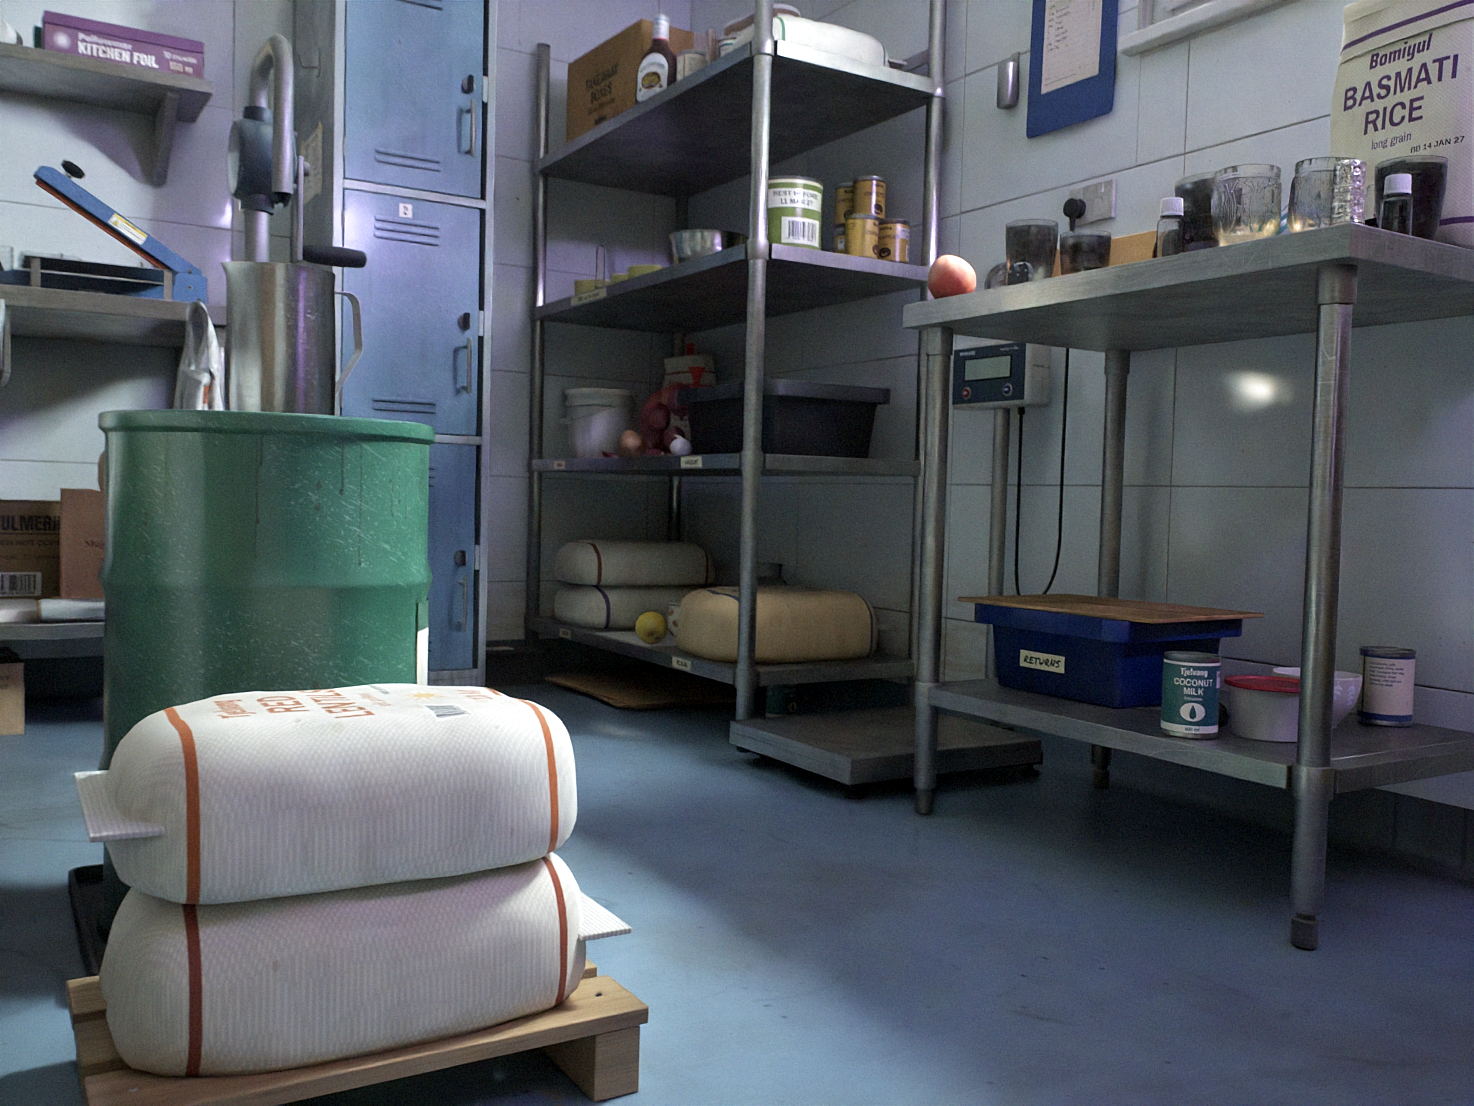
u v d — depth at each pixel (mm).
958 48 2763
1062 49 2483
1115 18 2370
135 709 1361
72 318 2559
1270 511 2100
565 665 3683
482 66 2986
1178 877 1785
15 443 2923
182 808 929
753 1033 1227
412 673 1487
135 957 944
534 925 1056
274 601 1341
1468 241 1628
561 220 3605
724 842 1904
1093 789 2327
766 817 2060
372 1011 982
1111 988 1366
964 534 2748
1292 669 1856
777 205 2698
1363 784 1527
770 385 2628
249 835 937
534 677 3418
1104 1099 1109
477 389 3060
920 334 2780
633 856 1817
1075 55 2453
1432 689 1867
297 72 3140
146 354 3058
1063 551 2499
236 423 1318
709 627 2721
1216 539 2192
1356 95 1765
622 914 1565
